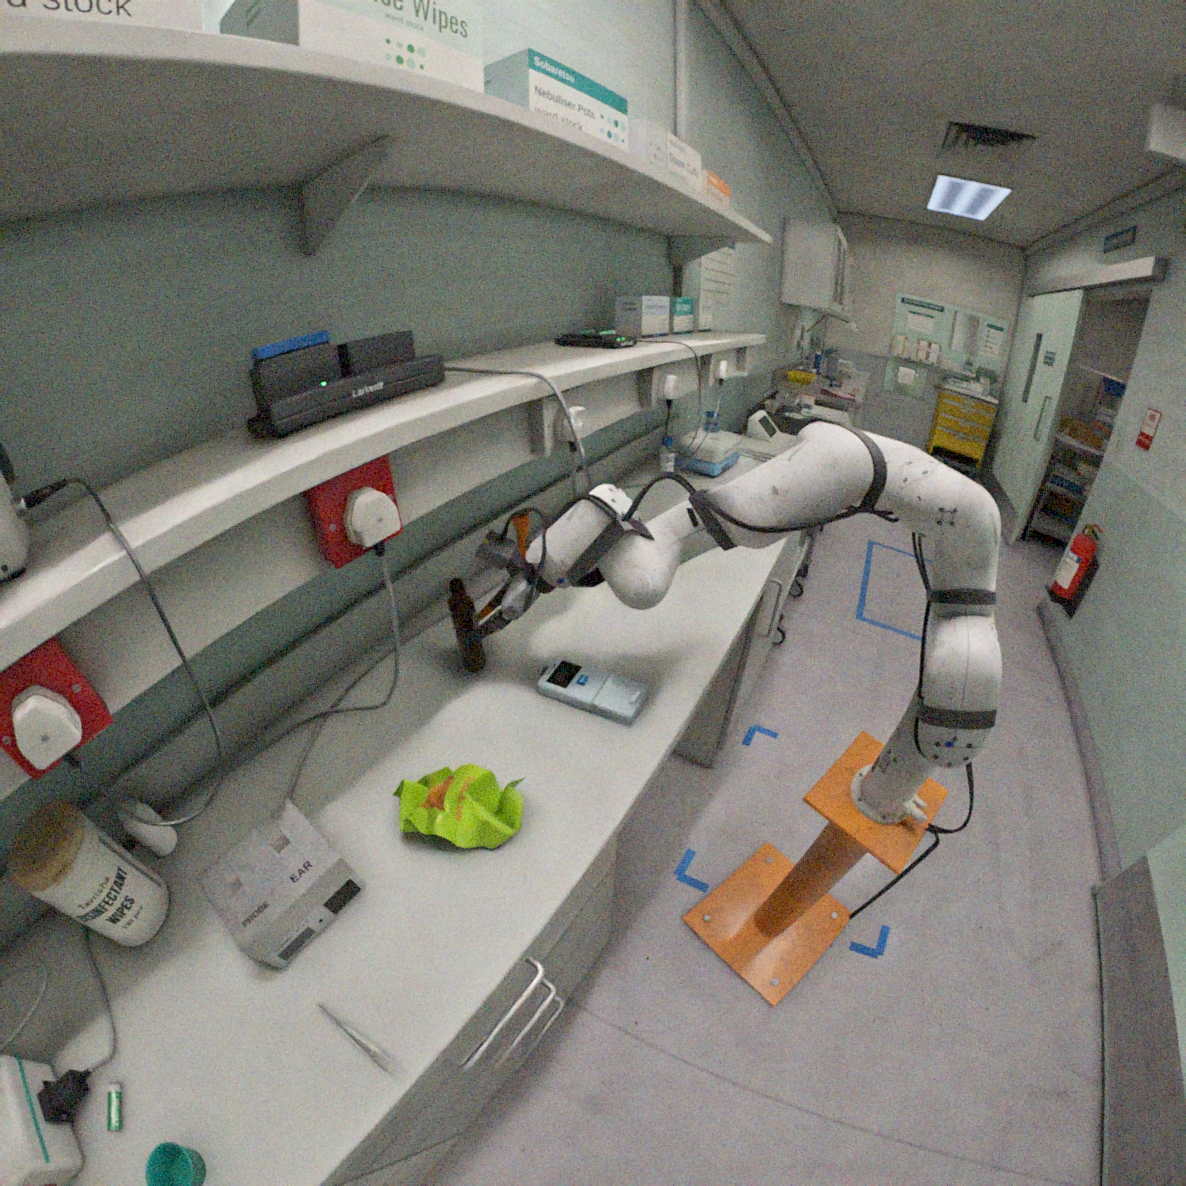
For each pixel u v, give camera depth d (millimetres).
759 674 1968
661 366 828
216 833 460
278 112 211
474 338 778
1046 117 895
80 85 87
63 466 301
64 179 157
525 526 913
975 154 1475
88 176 172
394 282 595
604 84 728
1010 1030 665
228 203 342
